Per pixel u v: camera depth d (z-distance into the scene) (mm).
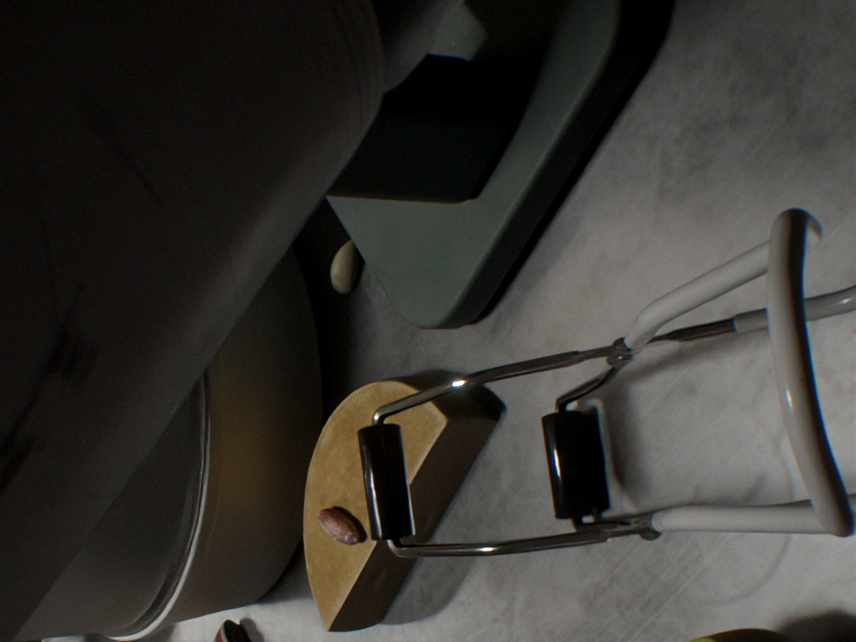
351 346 590
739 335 395
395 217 516
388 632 581
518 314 486
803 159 370
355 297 584
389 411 418
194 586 616
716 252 401
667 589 429
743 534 399
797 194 373
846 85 356
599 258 446
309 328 610
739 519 279
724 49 392
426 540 547
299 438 608
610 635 455
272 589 676
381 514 416
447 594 539
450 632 539
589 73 414
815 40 364
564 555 473
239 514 603
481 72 462
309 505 583
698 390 411
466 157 448
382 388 527
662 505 428
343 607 563
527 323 482
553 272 467
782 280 225
